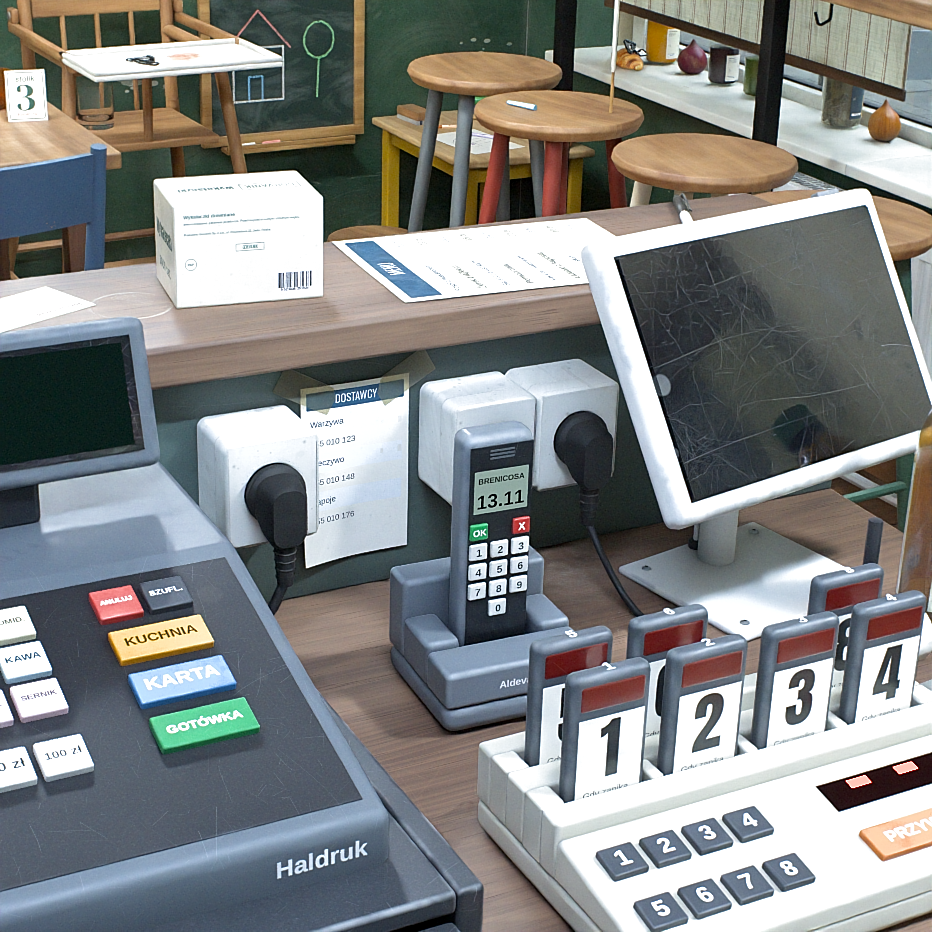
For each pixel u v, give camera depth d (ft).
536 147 12.878
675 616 3.345
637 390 3.895
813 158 12.181
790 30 12.901
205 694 2.846
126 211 14.813
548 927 3.177
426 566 3.882
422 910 2.660
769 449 4.034
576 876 3.093
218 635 2.961
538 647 3.228
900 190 11.461
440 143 14.597
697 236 4.063
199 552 3.124
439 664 3.708
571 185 14.648
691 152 10.797
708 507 3.921
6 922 2.470
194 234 3.955
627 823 3.191
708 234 4.081
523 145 14.613
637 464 4.580
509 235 4.585
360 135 15.516
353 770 2.768
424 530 4.356
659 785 3.247
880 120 12.372
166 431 3.949
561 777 3.212
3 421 3.101
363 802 2.719
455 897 2.684
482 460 3.655
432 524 4.360
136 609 2.964
